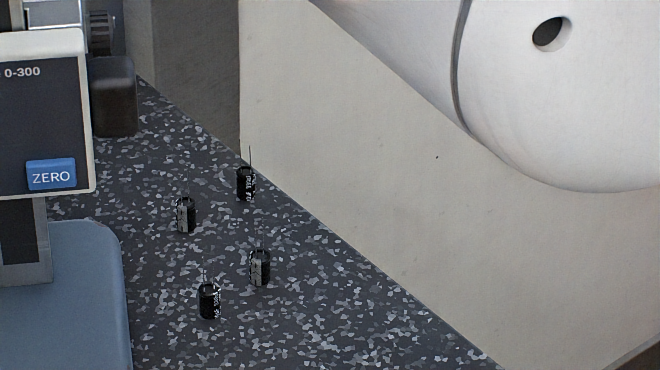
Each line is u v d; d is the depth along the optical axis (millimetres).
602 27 250
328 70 1204
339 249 818
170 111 906
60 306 728
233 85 1130
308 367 753
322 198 1278
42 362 701
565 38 248
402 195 1347
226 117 1142
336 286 797
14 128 661
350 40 1203
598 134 265
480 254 1474
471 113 262
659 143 276
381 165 1307
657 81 266
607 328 1714
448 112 273
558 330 1645
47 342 710
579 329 1674
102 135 684
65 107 659
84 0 1069
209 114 1129
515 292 1550
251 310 782
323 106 1222
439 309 1476
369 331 772
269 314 780
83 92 657
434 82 266
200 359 755
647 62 262
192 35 1079
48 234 730
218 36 1095
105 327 719
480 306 1521
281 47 1157
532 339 1619
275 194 851
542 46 248
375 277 802
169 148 880
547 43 248
